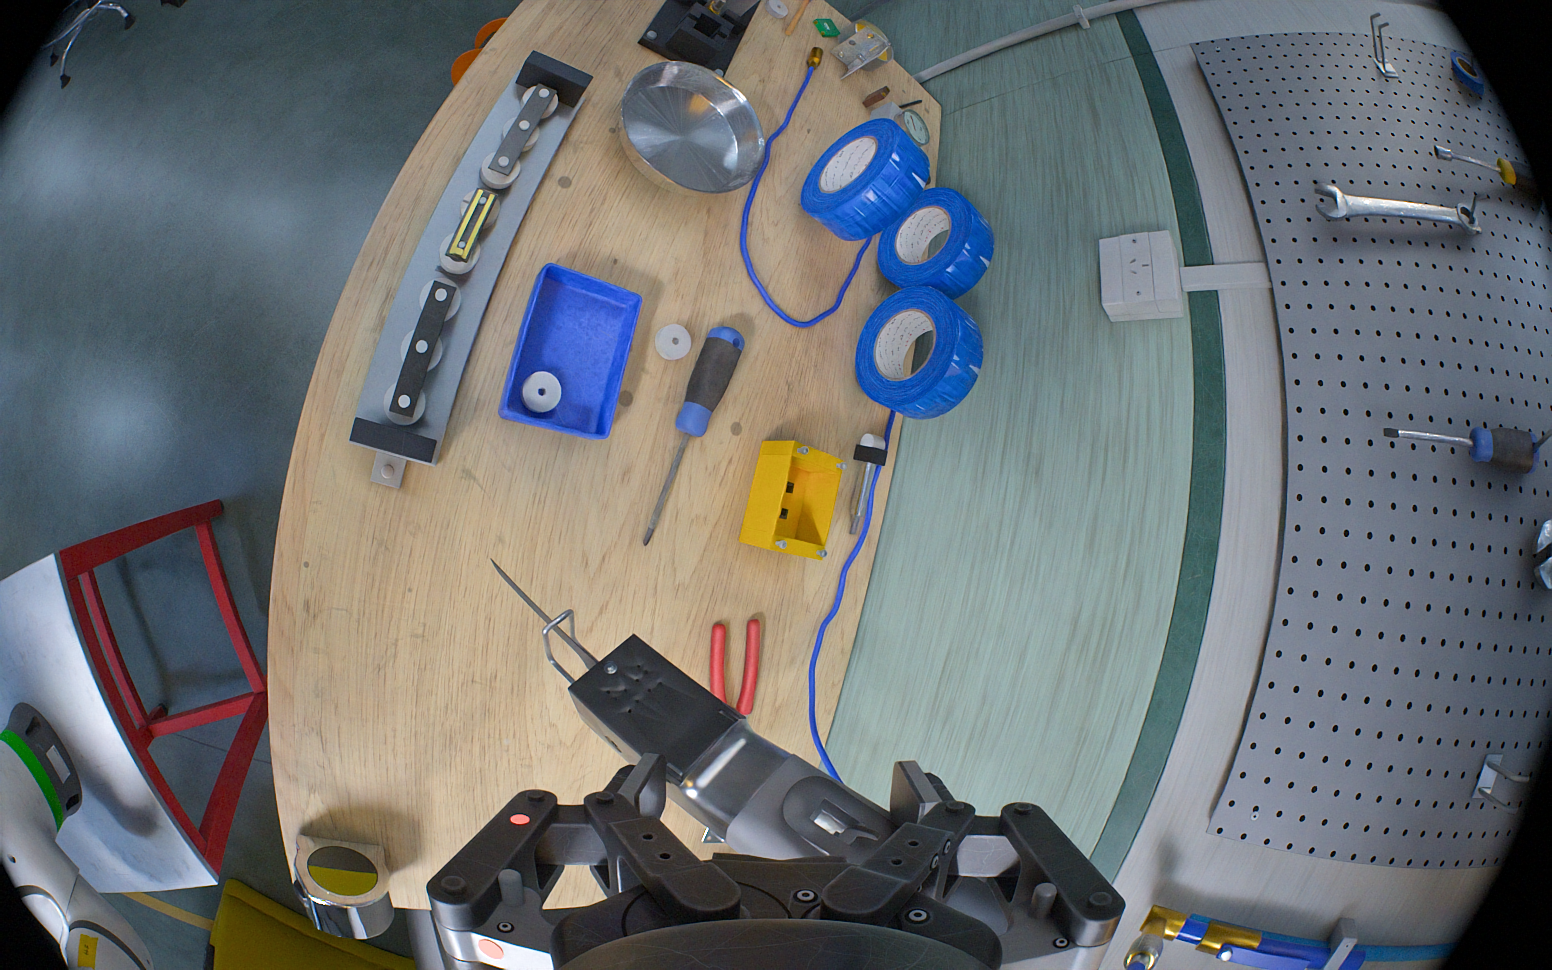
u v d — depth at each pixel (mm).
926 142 570
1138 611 382
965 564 547
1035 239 547
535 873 96
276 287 763
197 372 660
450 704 349
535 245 368
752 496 504
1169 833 283
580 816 118
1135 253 404
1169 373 396
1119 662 383
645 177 417
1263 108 261
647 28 381
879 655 605
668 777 163
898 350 579
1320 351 247
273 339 778
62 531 383
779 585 539
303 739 270
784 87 499
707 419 450
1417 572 147
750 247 490
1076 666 416
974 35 679
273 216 720
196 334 644
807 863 97
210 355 678
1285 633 248
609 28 370
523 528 384
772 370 515
